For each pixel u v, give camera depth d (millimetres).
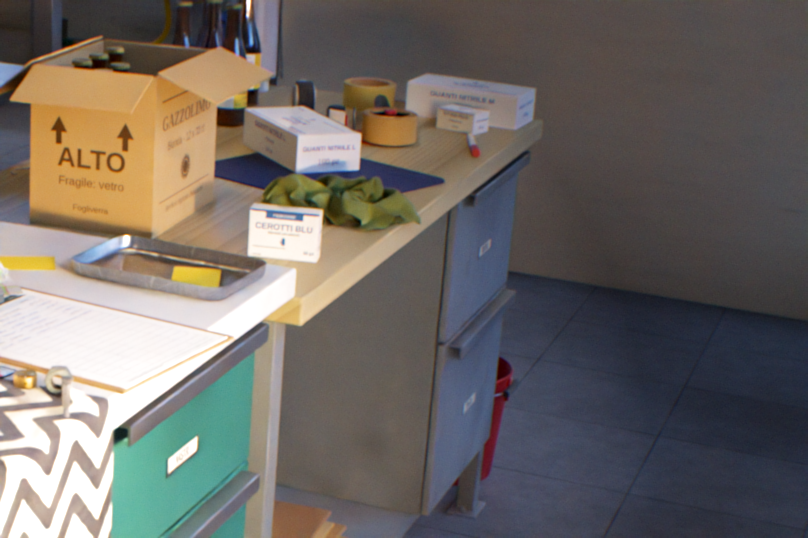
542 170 5326
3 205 2760
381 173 3000
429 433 3278
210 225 2673
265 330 2235
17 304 2123
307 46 5536
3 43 9154
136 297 2169
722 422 4330
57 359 1945
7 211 2727
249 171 2988
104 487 1866
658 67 5052
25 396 1849
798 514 3821
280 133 3021
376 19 5400
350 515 3341
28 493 1708
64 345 1988
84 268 2232
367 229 2659
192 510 2206
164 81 2528
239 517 2366
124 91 2483
